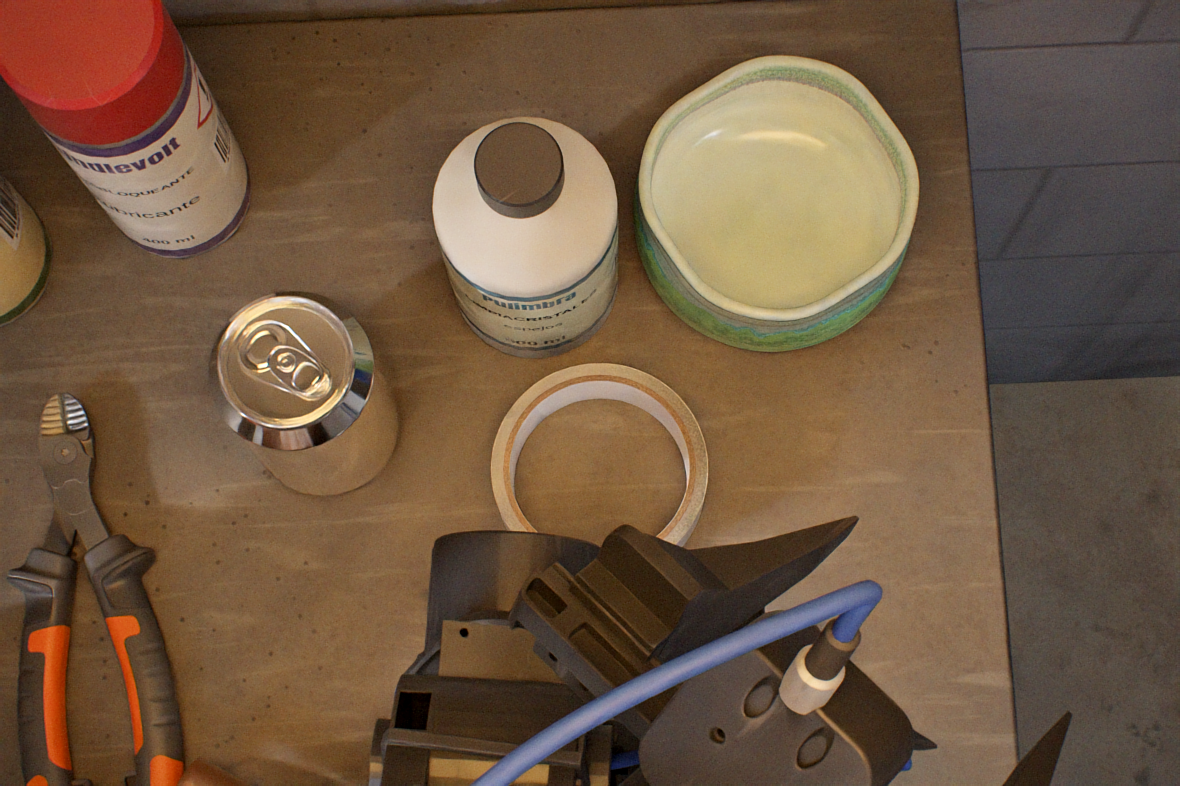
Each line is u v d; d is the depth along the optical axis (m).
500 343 0.975
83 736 0.961
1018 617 1.867
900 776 0.953
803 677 0.473
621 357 0.995
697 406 0.990
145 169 0.887
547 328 0.940
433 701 0.690
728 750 0.494
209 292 1.004
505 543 0.766
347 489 0.970
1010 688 0.961
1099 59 1.151
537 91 1.024
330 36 1.031
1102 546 1.879
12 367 0.998
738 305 0.923
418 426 0.989
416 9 1.048
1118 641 1.862
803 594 0.971
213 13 1.043
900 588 0.971
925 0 1.031
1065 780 1.837
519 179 0.838
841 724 0.480
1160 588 1.871
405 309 1.001
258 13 1.045
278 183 1.015
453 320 1.000
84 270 1.007
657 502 0.981
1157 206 1.414
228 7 1.037
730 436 0.987
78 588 0.975
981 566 0.973
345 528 0.980
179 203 0.936
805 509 0.979
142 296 1.004
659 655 0.600
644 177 0.935
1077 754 1.841
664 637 0.588
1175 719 1.847
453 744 0.674
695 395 0.991
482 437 0.988
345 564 0.976
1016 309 1.659
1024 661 1.859
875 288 0.945
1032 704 1.851
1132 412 1.905
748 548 0.612
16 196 0.956
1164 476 1.892
